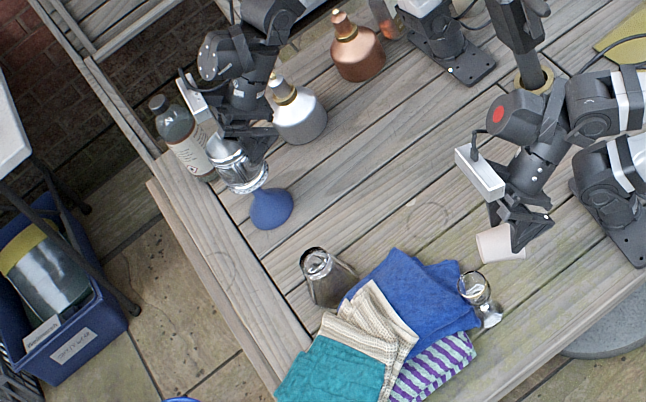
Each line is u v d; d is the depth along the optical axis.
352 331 1.366
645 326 2.094
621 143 1.321
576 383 2.115
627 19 1.649
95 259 2.588
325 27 2.920
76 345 2.366
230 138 1.377
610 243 1.427
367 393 1.303
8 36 2.281
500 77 1.651
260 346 1.463
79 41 2.228
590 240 1.438
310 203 1.593
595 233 1.443
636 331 2.091
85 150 2.694
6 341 2.312
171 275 2.531
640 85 1.189
